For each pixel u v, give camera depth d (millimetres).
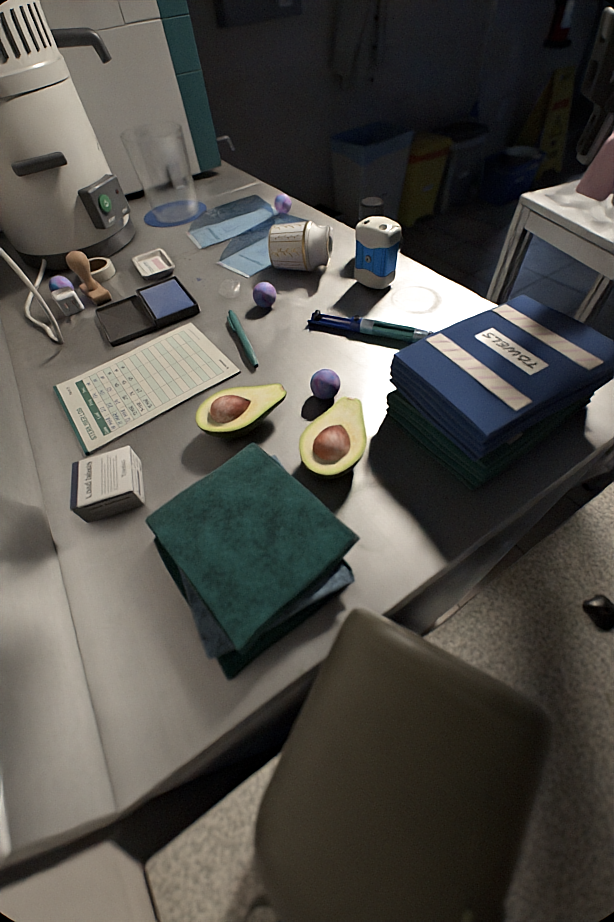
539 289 2081
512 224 839
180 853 254
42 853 193
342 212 2490
